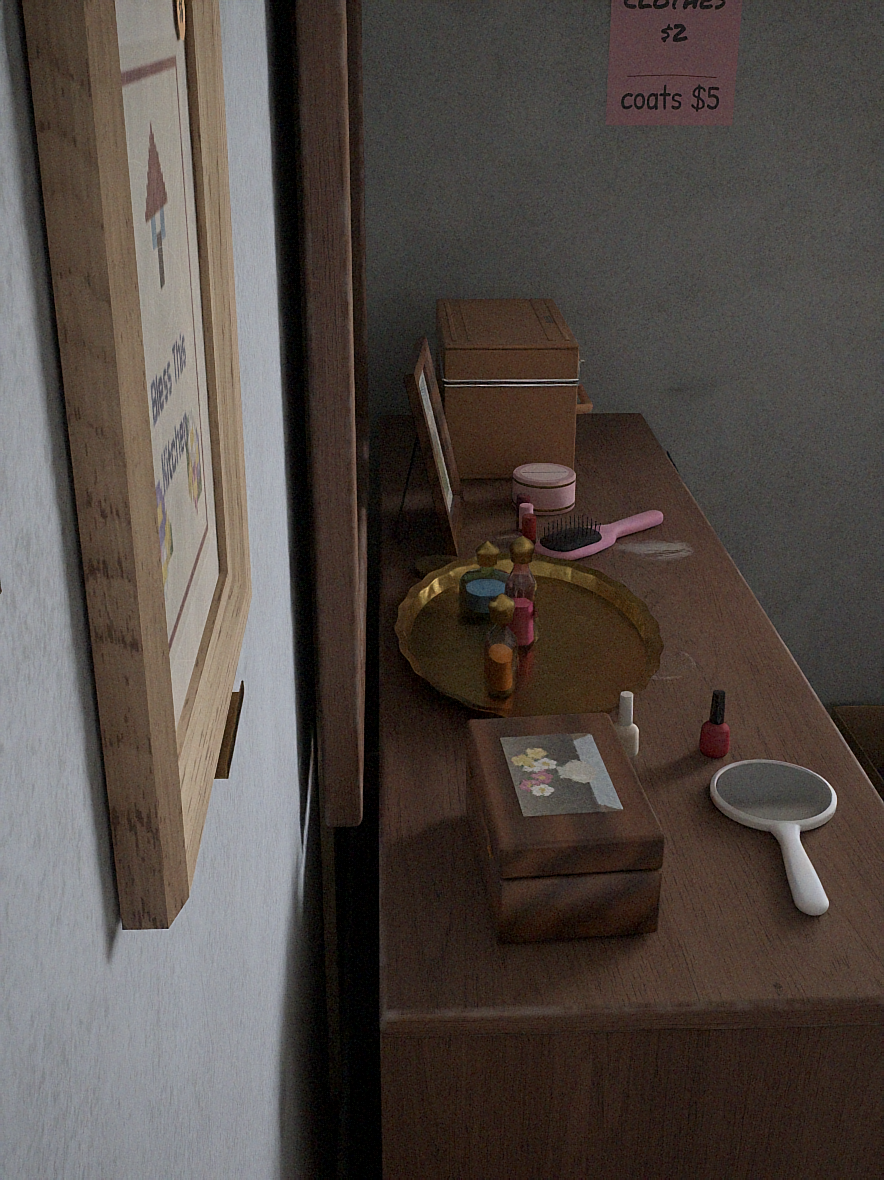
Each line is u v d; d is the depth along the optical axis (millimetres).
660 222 2390
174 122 444
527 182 2353
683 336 2472
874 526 2637
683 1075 1060
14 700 277
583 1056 1048
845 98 2322
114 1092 371
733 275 2432
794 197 2384
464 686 1468
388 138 2314
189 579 464
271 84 960
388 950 1070
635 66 2285
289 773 1045
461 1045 1038
